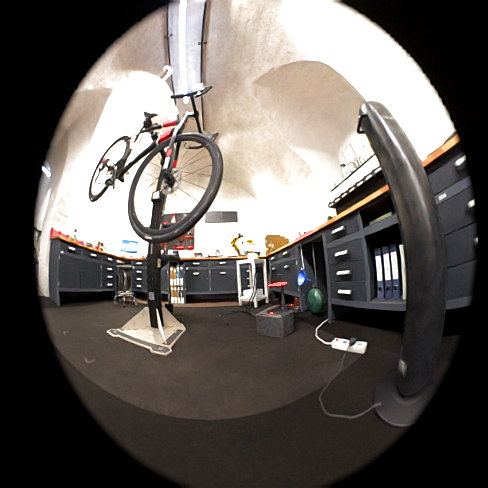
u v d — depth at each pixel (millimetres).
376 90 483
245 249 3498
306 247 1740
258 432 209
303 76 1012
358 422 125
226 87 1406
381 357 348
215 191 628
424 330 104
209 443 147
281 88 1312
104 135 861
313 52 614
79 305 601
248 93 1464
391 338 427
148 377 359
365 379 289
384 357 333
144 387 283
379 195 562
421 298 140
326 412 228
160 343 727
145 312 939
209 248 3348
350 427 125
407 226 208
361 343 515
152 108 1286
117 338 546
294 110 1585
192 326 1234
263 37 628
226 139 2443
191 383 431
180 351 711
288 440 164
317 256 1758
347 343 573
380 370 279
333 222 1028
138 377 322
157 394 283
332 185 1808
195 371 533
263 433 204
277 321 994
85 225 1122
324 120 1557
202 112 1788
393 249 549
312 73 913
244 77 1226
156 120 1544
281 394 386
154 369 439
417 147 404
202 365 602
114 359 329
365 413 141
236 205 3741
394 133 186
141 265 2237
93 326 469
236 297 3259
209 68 1067
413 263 186
